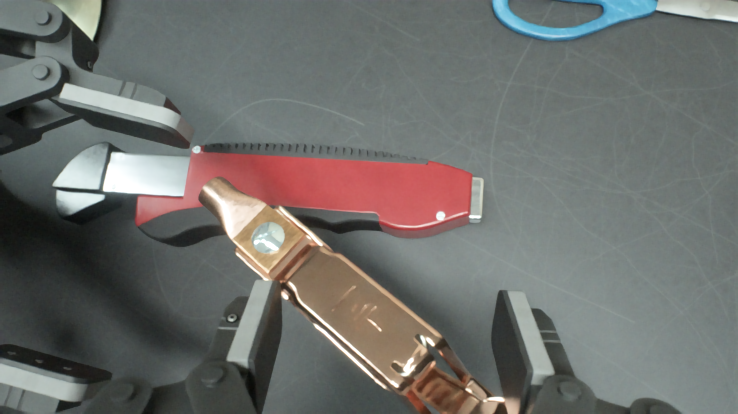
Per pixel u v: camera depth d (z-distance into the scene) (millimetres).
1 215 322
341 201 273
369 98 311
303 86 318
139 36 340
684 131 285
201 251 301
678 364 259
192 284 298
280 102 317
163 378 287
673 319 264
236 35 332
